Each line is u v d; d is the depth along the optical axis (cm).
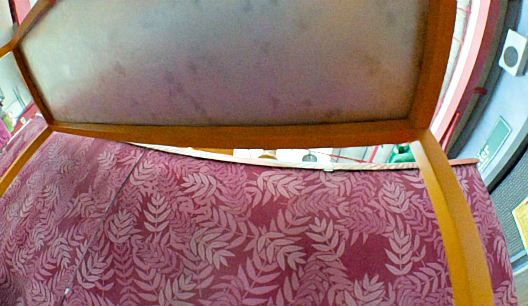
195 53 28.0
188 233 34.1
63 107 43.1
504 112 248.3
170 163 49.3
